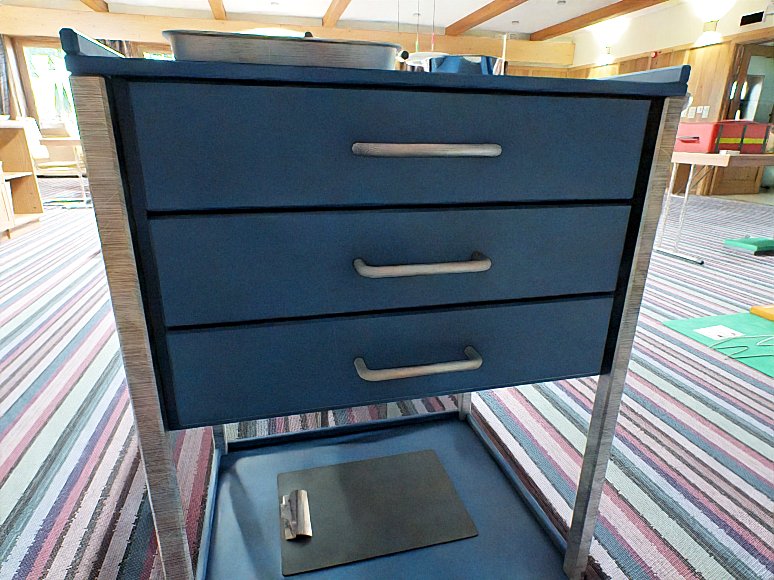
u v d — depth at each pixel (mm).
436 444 1005
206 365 452
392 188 441
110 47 7575
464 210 467
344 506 831
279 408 487
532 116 452
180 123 379
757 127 3076
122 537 1002
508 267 501
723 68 6518
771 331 2098
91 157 368
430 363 516
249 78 379
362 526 790
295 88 392
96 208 381
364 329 482
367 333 484
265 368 468
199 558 710
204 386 458
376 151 390
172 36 503
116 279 402
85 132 362
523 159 464
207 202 404
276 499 849
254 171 405
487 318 515
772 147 3360
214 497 837
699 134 3103
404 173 439
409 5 7402
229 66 371
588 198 498
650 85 468
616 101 469
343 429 1032
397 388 515
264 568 715
